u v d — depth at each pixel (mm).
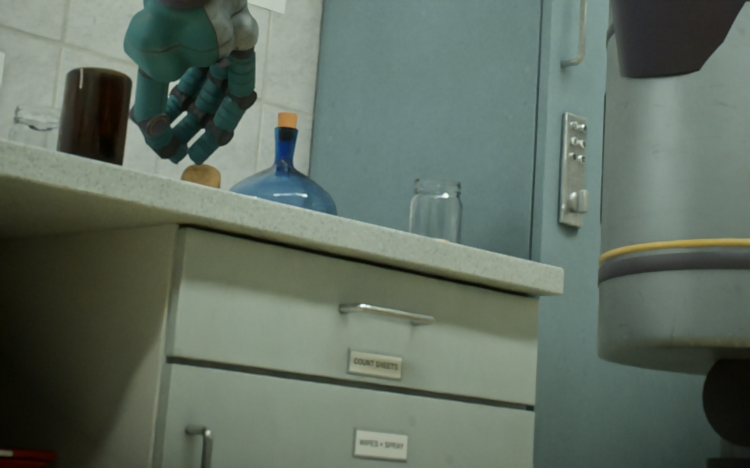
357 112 2760
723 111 1526
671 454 2566
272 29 2803
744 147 1508
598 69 2577
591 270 2489
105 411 1889
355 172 2727
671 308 1503
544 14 2522
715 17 1545
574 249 2467
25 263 2081
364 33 2797
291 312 1967
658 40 1569
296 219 1941
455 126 2592
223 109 1952
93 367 1926
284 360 1948
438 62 2654
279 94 2792
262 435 1907
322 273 2012
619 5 1610
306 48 2854
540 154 2457
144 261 1908
